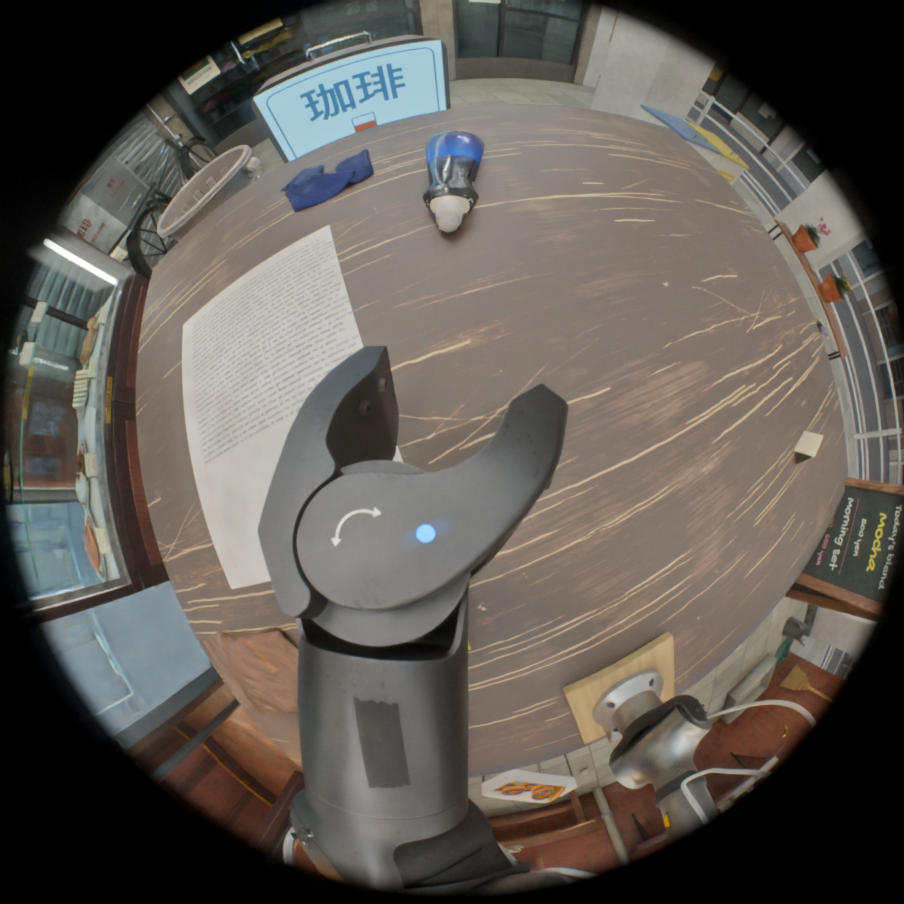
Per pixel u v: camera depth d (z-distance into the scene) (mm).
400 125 324
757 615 238
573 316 281
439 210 264
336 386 112
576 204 295
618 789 674
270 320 293
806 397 261
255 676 237
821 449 251
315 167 316
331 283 293
